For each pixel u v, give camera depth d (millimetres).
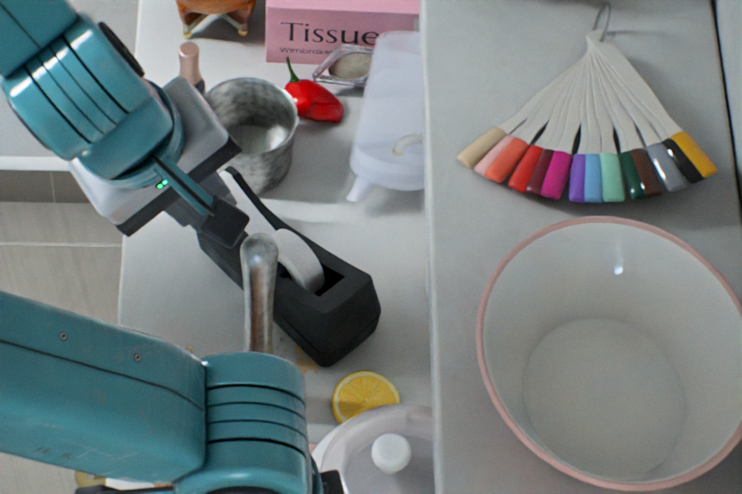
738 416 1025
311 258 1592
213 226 1308
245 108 1718
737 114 1183
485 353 1036
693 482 1059
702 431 1048
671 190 1141
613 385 1082
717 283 1067
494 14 1232
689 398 1076
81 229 2724
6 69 1245
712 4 1256
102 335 995
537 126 1179
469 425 1072
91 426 977
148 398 1000
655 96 1177
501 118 1188
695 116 1195
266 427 1038
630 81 1183
